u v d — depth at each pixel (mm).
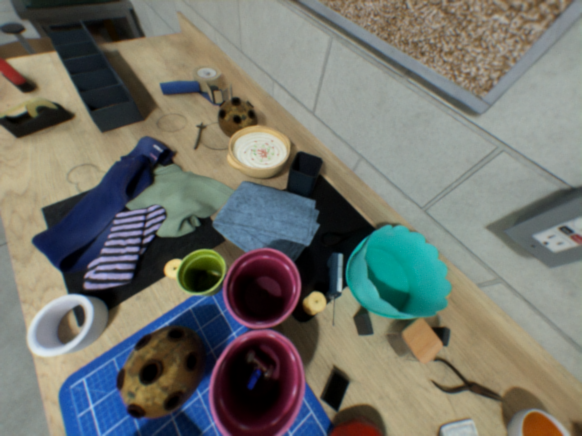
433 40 339
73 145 656
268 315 460
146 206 570
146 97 806
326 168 696
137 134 709
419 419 427
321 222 621
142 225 530
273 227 564
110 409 379
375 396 437
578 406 431
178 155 686
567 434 399
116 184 559
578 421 445
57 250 470
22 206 544
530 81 293
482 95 325
